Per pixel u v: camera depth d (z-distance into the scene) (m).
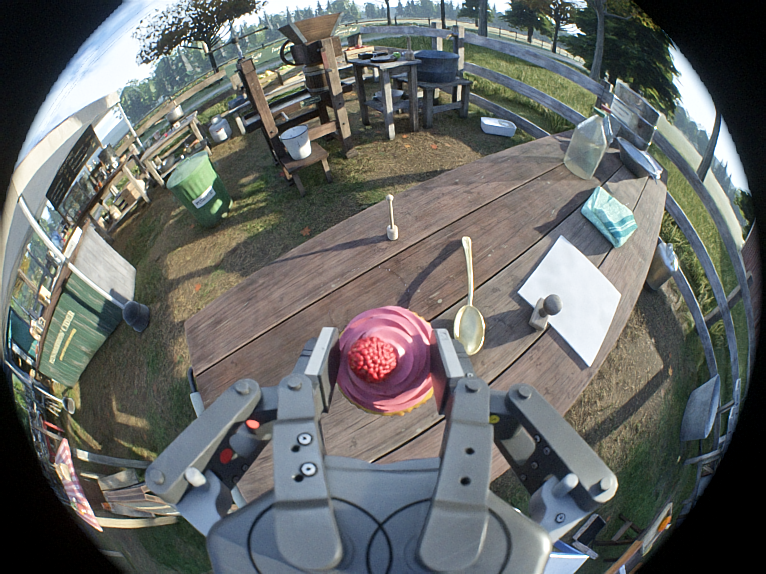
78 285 0.922
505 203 0.531
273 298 0.473
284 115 1.476
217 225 1.877
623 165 0.622
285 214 1.802
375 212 0.548
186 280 1.633
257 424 0.075
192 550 0.575
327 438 0.346
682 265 1.163
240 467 0.062
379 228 0.525
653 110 0.370
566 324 0.379
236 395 0.072
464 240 0.480
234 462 0.060
